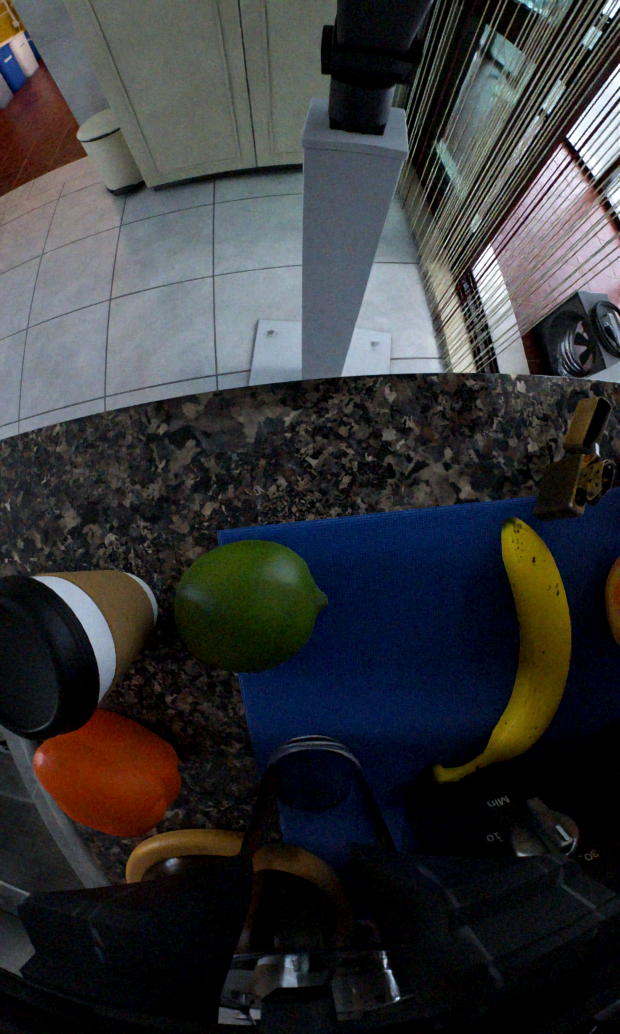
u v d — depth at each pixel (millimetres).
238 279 1095
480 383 209
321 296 533
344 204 321
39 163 1035
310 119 226
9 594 99
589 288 1137
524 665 193
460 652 210
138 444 203
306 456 207
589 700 214
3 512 201
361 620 207
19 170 1030
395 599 207
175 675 206
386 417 208
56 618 105
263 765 206
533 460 211
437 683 210
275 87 626
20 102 983
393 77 151
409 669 209
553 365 1094
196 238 1086
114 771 147
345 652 207
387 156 240
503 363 1098
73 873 262
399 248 1110
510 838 120
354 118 208
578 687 214
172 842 194
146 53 384
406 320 1116
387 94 178
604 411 178
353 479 208
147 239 1079
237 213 1089
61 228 1061
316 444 207
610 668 215
